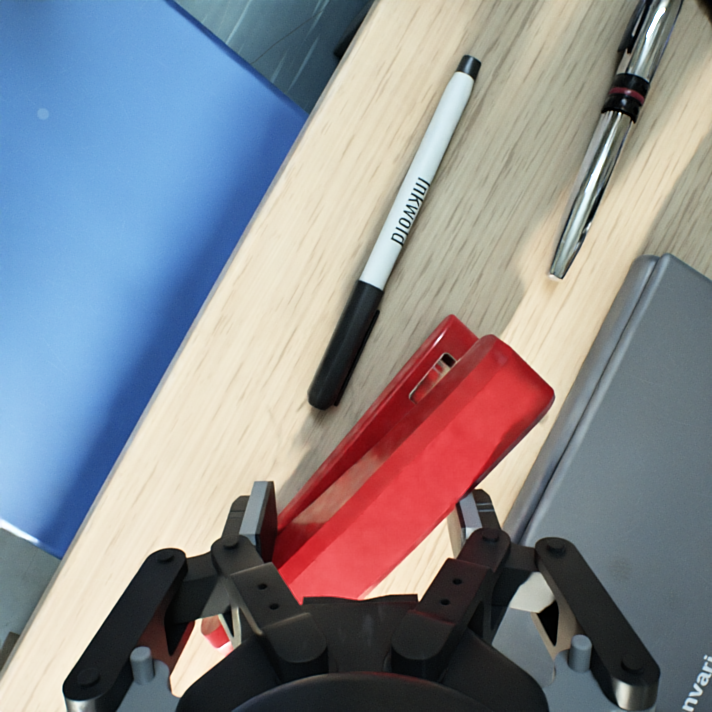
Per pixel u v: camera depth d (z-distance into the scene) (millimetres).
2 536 957
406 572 291
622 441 280
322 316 266
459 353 273
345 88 257
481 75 270
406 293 274
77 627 258
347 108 258
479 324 284
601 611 177
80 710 155
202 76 524
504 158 277
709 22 293
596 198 275
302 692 123
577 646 166
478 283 281
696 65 294
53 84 498
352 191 263
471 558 200
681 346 282
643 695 154
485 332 285
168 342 544
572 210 276
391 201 267
